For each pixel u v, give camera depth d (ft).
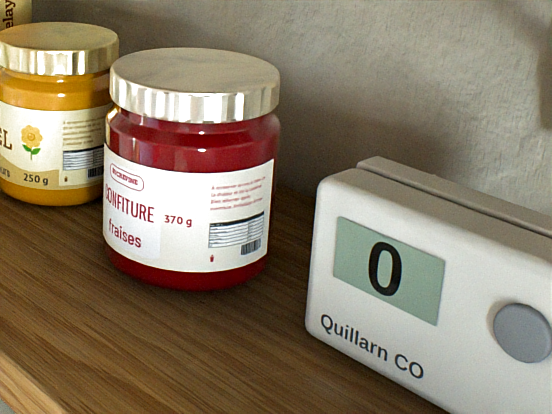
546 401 0.996
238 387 1.159
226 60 1.444
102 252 1.505
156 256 1.361
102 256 1.492
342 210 1.176
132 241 1.380
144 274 1.383
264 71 1.386
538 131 1.379
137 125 1.345
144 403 1.125
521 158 1.408
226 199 1.325
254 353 1.231
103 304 1.348
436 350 1.098
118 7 2.149
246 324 1.300
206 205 1.322
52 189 1.645
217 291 1.388
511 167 1.423
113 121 1.389
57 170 1.633
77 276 1.427
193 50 1.501
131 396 1.138
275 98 1.366
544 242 1.027
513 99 1.406
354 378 1.180
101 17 2.207
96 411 1.109
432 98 1.518
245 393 1.147
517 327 0.996
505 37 1.412
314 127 1.730
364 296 1.172
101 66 1.623
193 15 1.987
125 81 1.339
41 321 1.302
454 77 1.482
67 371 1.187
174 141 1.307
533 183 1.399
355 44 1.632
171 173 1.314
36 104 1.603
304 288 1.400
